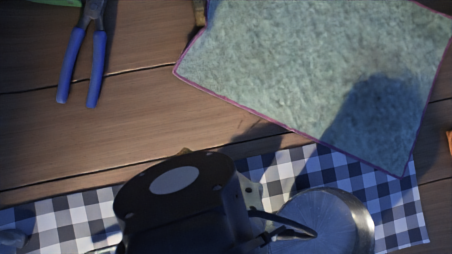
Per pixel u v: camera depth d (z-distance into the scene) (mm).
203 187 111
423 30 409
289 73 380
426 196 404
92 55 354
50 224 339
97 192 347
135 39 362
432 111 410
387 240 392
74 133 348
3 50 342
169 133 362
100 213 347
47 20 349
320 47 387
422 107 404
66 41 351
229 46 372
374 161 389
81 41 346
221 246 86
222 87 369
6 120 339
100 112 353
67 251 340
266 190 373
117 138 354
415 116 401
